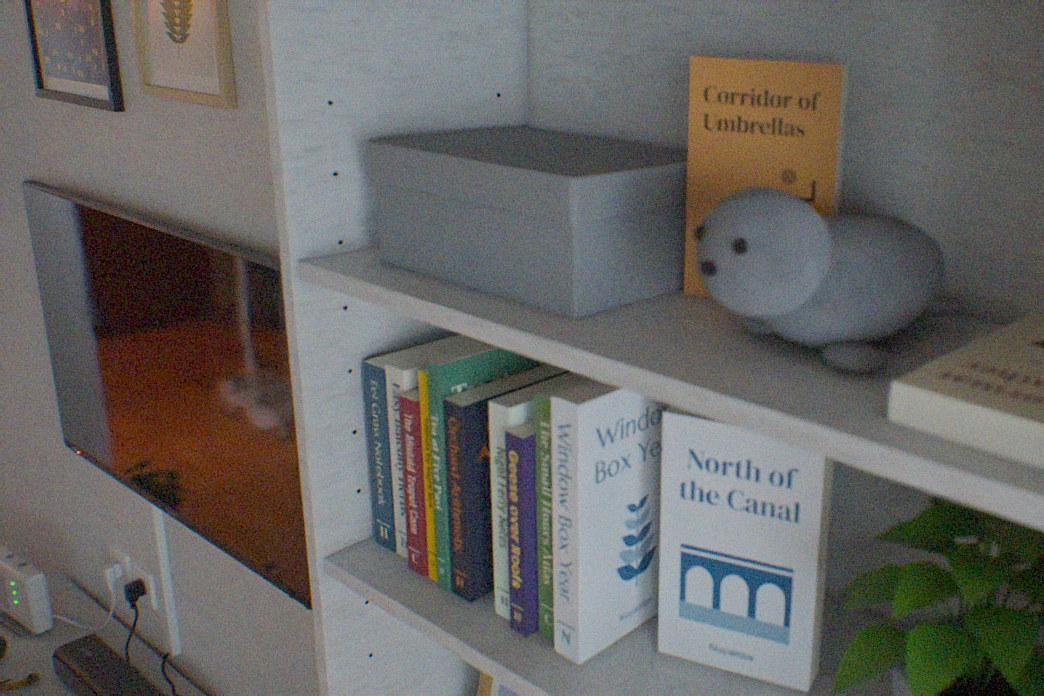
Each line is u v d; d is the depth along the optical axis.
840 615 0.930
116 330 1.811
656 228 0.822
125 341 1.797
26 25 1.889
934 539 0.693
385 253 0.901
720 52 0.915
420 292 0.821
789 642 0.816
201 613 2.000
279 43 0.852
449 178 0.817
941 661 0.635
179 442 1.744
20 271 2.227
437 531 0.930
